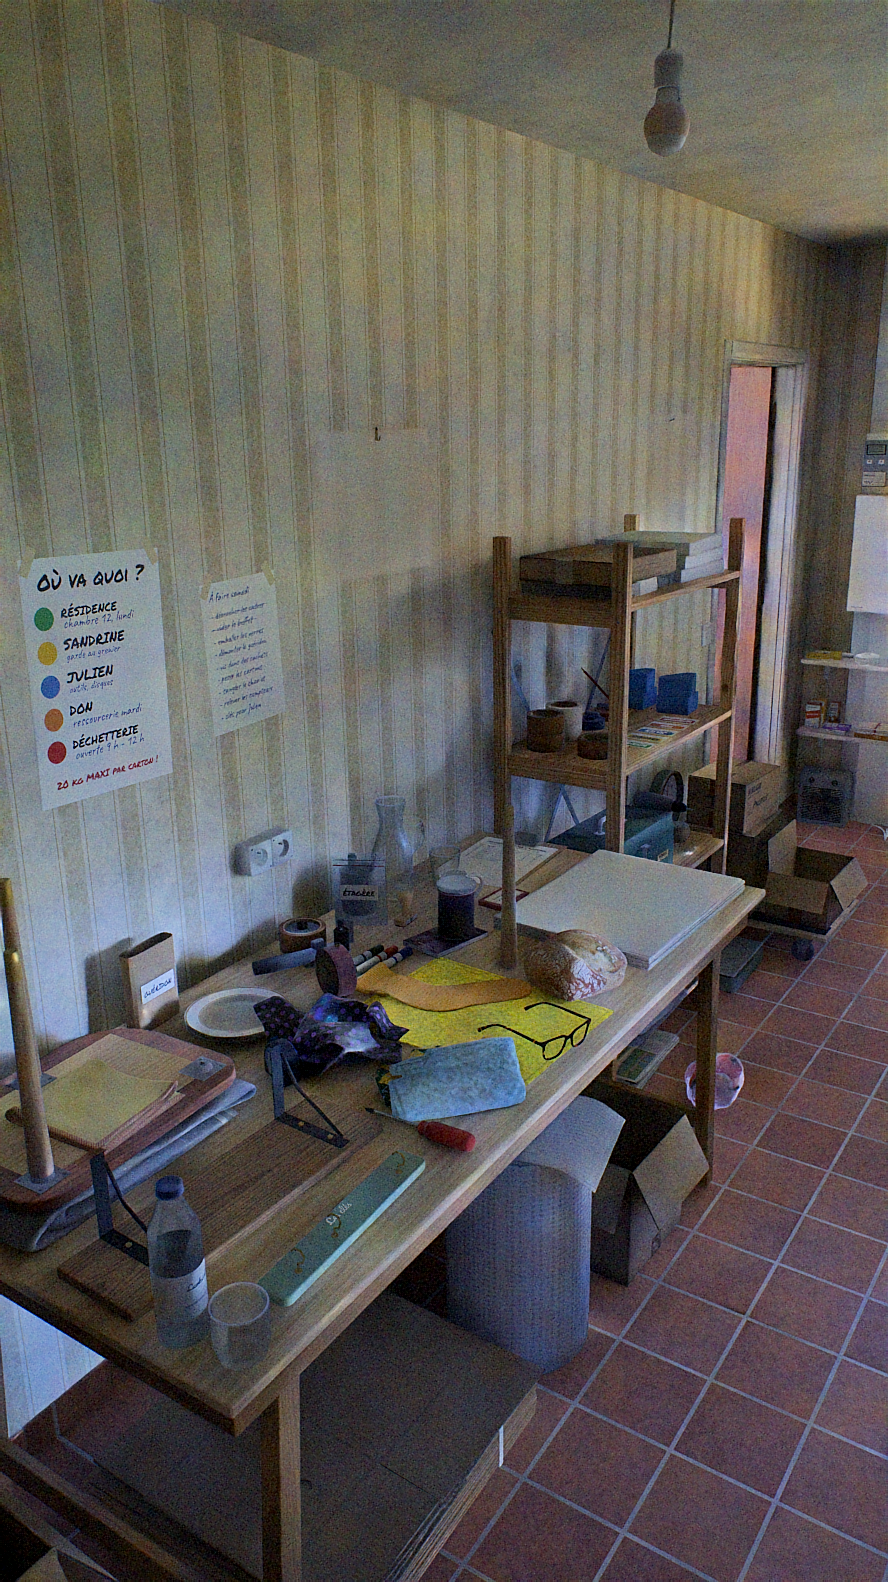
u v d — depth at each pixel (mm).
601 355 3389
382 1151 1794
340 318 2424
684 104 2609
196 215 2066
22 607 1890
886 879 4817
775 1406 2272
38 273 1823
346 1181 1725
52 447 1893
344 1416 2120
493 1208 2245
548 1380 2342
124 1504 1987
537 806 3488
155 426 2062
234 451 2231
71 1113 1784
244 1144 1786
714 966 2701
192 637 2214
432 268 2658
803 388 4882
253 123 2144
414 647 2829
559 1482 2118
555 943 2274
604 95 2525
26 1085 1586
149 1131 1750
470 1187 1801
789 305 4615
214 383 2162
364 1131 1814
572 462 3343
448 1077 1899
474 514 2959
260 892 2493
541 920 2533
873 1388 2311
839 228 4415
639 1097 2775
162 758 2196
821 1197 2875
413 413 2682
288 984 2329
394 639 2756
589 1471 2139
